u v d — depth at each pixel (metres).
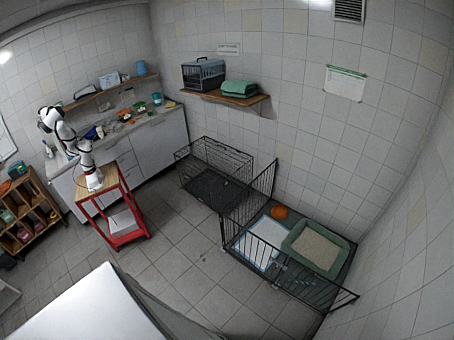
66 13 1.175
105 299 0.189
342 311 0.989
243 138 2.146
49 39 1.196
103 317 0.169
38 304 1.138
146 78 2.450
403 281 0.522
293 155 1.800
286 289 1.432
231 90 1.527
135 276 1.610
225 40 1.576
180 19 1.736
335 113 1.301
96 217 2.168
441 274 0.301
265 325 1.256
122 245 1.876
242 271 1.662
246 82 1.519
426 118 0.796
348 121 1.257
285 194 2.148
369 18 0.741
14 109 1.207
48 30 1.126
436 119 0.728
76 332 0.143
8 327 0.730
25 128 1.405
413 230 0.669
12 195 1.443
